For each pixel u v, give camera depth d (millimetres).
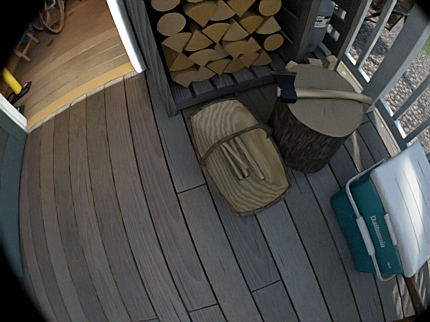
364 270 671
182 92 911
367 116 997
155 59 648
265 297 710
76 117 986
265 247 781
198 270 749
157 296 703
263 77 956
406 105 718
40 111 1017
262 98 1013
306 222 814
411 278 549
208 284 731
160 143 930
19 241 719
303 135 668
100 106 1006
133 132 947
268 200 747
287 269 750
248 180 841
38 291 632
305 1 635
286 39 918
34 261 693
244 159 881
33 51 1324
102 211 816
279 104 731
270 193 775
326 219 818
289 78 666
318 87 674
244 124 889
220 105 878
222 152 888
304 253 770
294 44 856
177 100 895
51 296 638
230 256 769
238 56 884
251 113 847
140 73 1079
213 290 746
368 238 588
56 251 732
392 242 494
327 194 853
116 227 795
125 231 798
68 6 1646
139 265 745
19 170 845
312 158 766
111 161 897
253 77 965
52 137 945
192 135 805
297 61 920
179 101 899
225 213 827
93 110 998
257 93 1023
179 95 905
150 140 933
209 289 723
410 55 571
